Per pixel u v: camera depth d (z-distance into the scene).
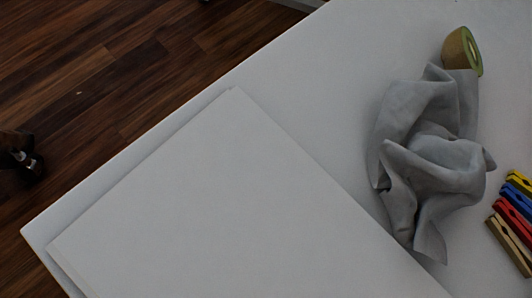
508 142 0.448
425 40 0.475
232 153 0.371
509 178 0.424
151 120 1.137
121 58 1.185
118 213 0.334
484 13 0.515
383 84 0.440
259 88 0.409
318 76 0.427
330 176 0.381
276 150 0.380
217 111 0.382
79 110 1.107
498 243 0.401
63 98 1.109
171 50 1.225
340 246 0.360
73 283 0.316
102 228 0.327
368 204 0.389
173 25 1.256
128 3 1.254
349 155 0.402
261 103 0.404
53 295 0.937
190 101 0.390
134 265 0.322
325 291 0.344
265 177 0.369
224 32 1.282
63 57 1.151
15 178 1.011
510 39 0.509
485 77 0.475
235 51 1.265
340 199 0.375
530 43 0.515
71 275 0.312
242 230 0.349
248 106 0.390
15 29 1.152
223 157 0.368
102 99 1.130
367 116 0.422
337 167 0.396
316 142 0.400
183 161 0.360
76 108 1.107
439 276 0.377
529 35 0.520
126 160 0.359
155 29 1.239
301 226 0.360
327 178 0.380
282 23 1.337
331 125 0.410
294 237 0.355
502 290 0.384
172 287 0.322
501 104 0.466
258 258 0.343
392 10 0.481
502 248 0.400
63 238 0.318
